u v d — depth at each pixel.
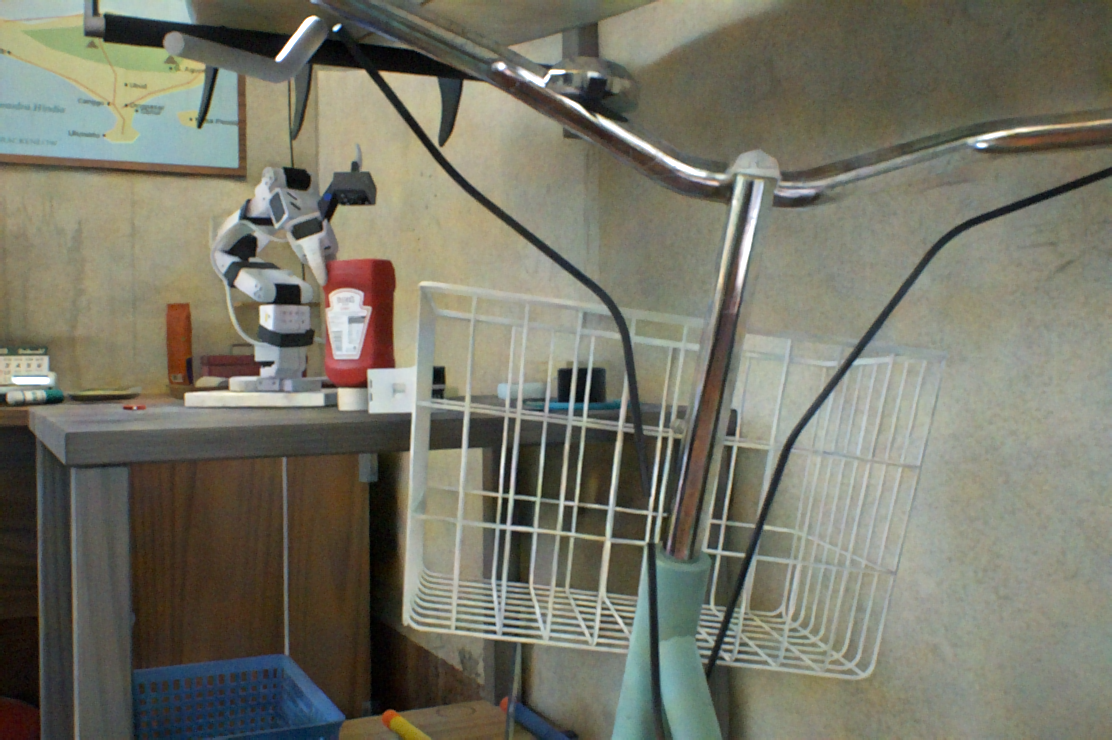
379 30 0.578
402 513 2.286
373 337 1.281
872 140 1.094
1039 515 0.930
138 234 2.600
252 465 2.138
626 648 1.517
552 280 1.691
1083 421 0.892
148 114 2.593
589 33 1.548
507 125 1.822
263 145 2.722
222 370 2.423
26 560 2.476
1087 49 0.884
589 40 1.548
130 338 2.595
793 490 1.206
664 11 1.412
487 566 1.770
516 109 1.791
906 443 0.775
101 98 2.550
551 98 0.609
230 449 1.035
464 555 2.005
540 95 0.610
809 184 0.611
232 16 1.322
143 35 1.308
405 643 2.282
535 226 1.738
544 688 1.734
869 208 1.099
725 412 0.621
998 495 0.967
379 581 2.420
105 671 0.998
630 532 1.503
